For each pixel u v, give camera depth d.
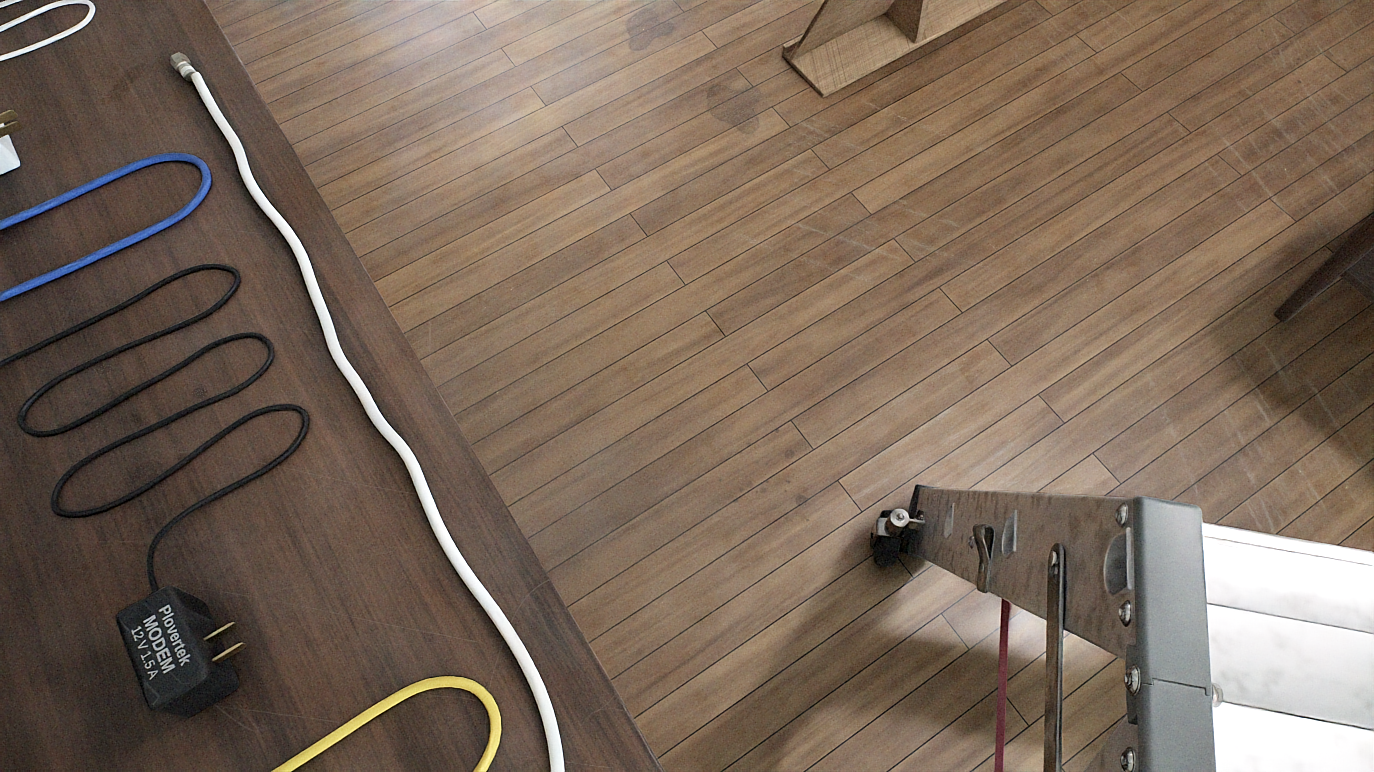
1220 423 1.369
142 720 0.498
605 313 1.469
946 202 1.557
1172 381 1.401
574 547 1.298
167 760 0.489
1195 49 1.704
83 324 0.606
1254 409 1.379
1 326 0.610
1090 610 0.563
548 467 1.353
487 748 0.484
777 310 1.467
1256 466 1.338
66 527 0.547
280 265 0.629
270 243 0.637
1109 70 1.685
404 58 1.722
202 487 0.557
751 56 1.713
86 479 0.561
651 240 1.531
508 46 1.732
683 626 1.247
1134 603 0.501
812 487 1.333
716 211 1.555
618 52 1.722
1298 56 1.693
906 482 1.335
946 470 1.342
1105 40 1.718
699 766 1.169
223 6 1.790
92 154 0.674
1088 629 0.561
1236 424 1.368
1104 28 1.732
